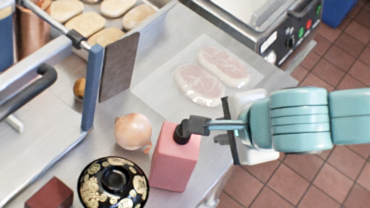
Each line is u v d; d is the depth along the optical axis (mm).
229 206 2080
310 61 2772
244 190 2146
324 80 2699
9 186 933
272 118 559
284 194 2178
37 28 1050
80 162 1027
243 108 651
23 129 1016
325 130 539
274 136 555
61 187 926
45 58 834
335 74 2750
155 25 1329
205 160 1098
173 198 1022
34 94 782
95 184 888
